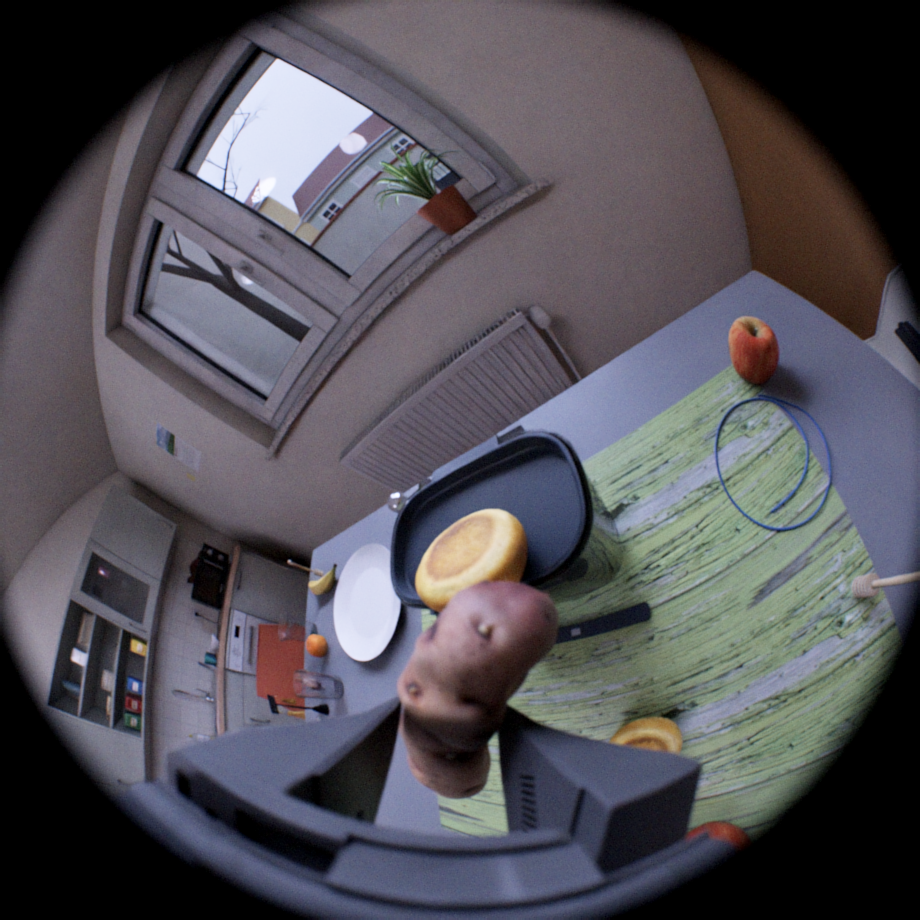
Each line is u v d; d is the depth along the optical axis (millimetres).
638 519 253
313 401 994
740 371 187
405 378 970
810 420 112
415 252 729
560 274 695
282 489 1403
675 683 134
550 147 362
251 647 1153
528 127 316
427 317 802
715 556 170
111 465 958
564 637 230
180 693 725
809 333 110
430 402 938
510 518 161
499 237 609
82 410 485
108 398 638
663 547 218
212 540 1742
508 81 190
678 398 269
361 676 406
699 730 83
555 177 441
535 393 944
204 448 1087
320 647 495
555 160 395
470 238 611
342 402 1017
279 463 1239
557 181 451
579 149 350
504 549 137
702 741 72
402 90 243
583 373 993
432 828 131
